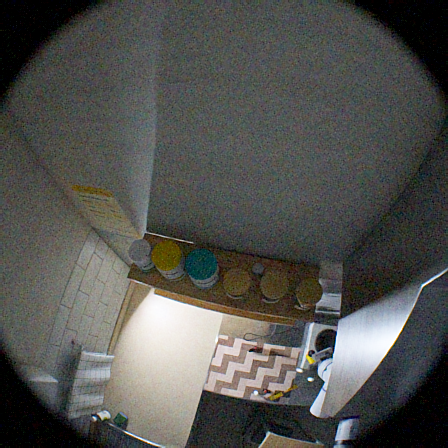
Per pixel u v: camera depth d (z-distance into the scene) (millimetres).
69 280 821
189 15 205
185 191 552
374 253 451
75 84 320
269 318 889
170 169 495
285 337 1215
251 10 187
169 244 660
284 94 288
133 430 886
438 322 246
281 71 257
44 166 605
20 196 521
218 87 304
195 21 213
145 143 440
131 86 322
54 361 675
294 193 463
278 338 1215
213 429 1514
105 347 1115
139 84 318
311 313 637
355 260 558
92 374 855
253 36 221
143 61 278
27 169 530
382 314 346
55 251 729
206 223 658
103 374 955
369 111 260
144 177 541
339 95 259
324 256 654
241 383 1082
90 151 495
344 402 338
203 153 432
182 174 500
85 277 934
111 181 591
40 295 645
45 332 653
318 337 1120
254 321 1281
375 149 310
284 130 343
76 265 864
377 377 298
